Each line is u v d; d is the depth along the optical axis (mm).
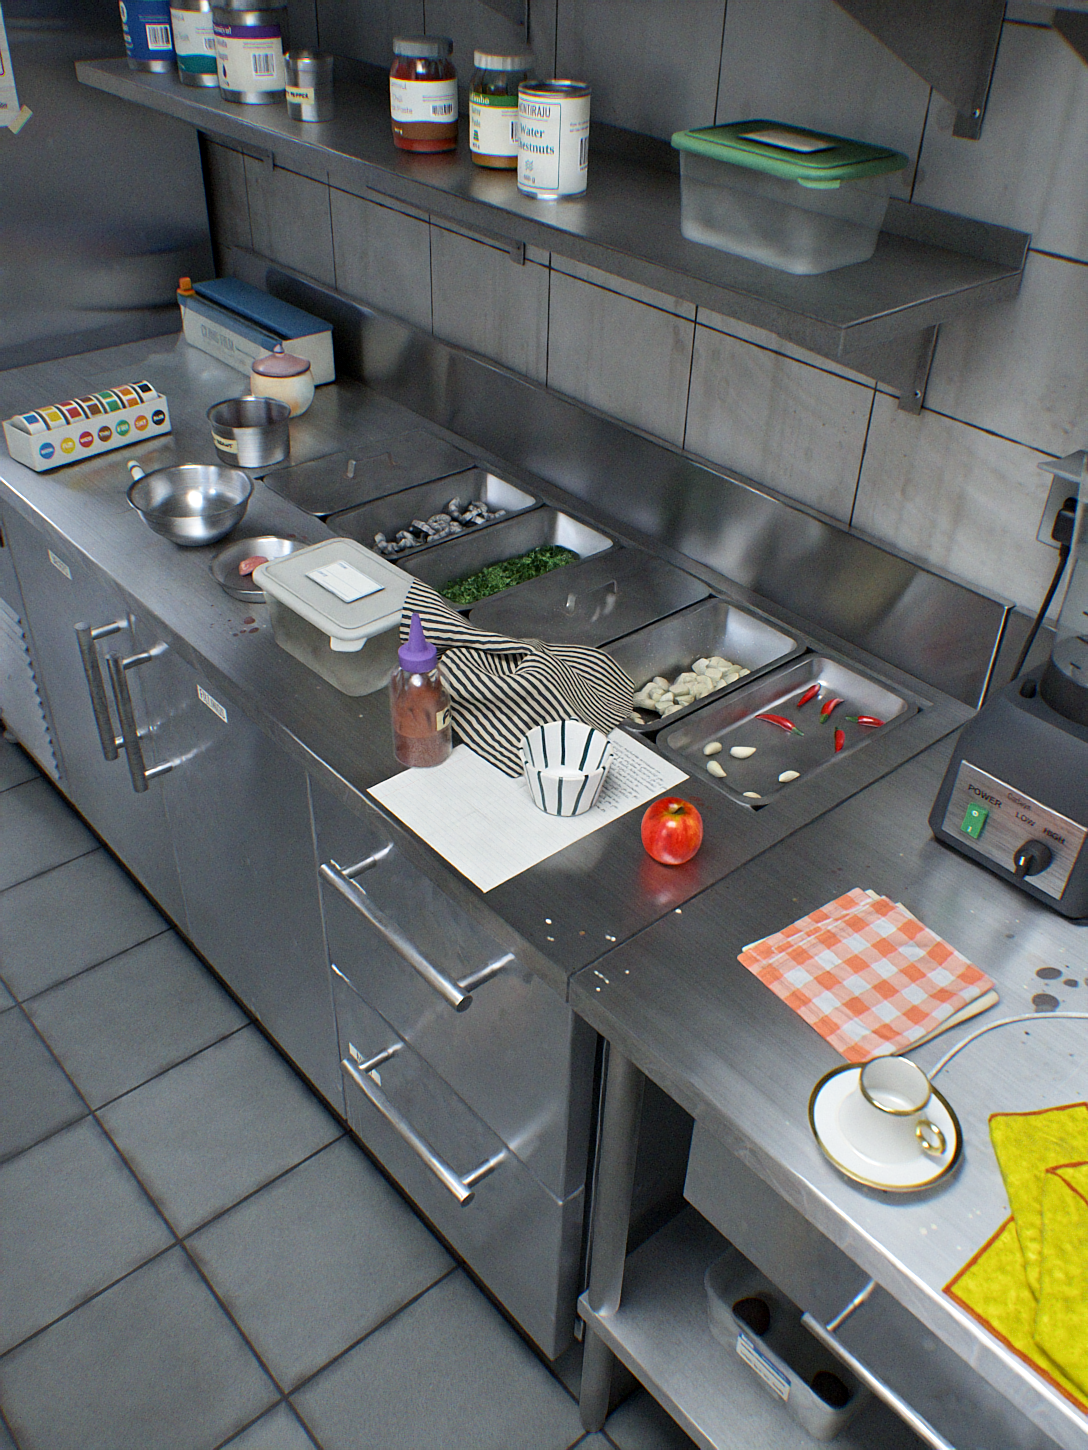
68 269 2421
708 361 1711
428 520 2045
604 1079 1342
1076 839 1205
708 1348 1482
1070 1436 880
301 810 1578
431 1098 1605
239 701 1567
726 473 1740
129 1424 1681
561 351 1933
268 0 1829
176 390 2313
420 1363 1758
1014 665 1490
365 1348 1772
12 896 2472
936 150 1351
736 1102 1076
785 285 1252
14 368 2440
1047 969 1210
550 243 1419
